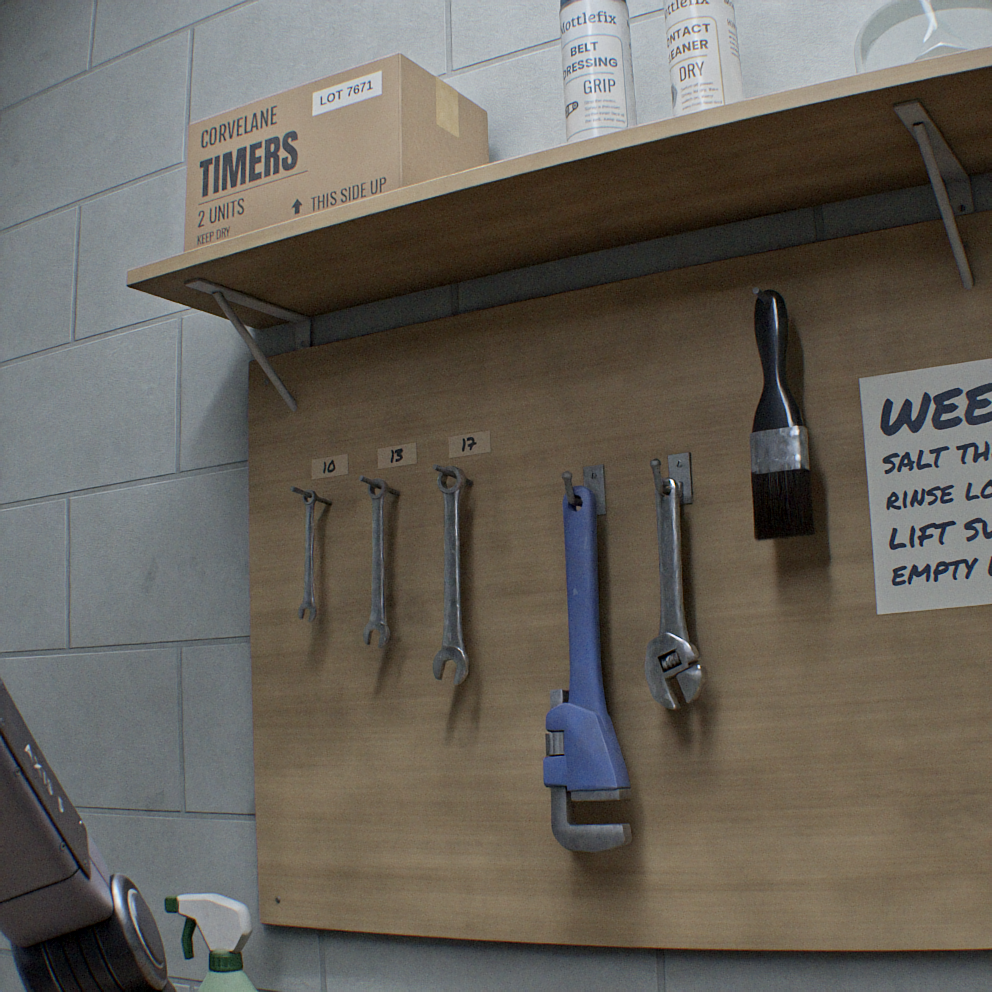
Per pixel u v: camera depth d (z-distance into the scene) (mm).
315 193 1327
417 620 1414
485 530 1386
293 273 1406
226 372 1620
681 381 1296
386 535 1447
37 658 1737
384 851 1400
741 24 1330
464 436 1412
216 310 1516
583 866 1284
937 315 1176
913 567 1161
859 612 1181
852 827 1158
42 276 1827
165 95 1747
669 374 1303
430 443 1432
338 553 1476
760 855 1198
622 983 1269
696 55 1196
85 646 1691
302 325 1563
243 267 1378
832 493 1207
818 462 1217
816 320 1234
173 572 1625
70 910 554
